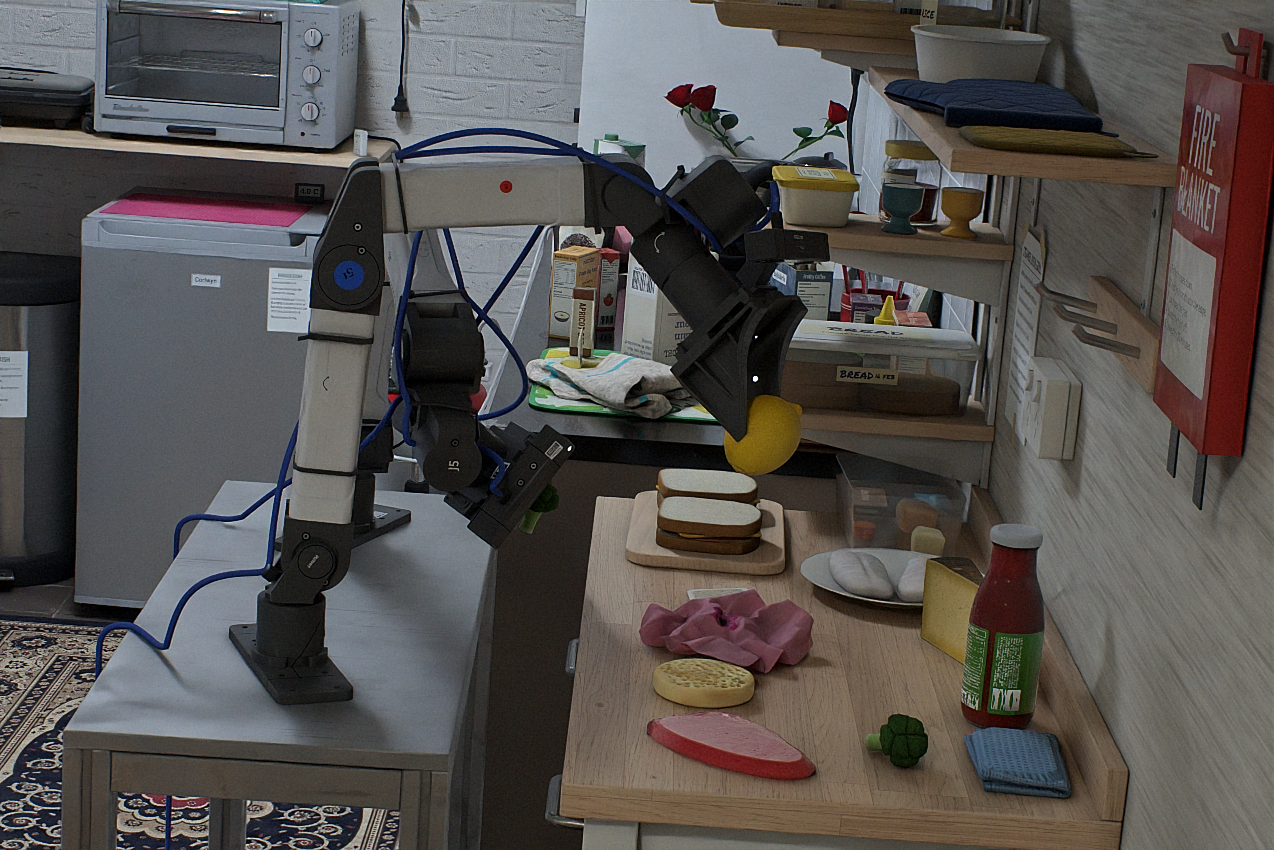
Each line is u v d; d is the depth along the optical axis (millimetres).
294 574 2166
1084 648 2136
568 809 1923
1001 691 2094
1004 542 2079
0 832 3876
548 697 3077
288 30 4881
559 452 2276
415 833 2054
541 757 3095
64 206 5313
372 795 2048
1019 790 1962
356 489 2627
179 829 3939
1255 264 1594
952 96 2089
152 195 5127
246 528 2662
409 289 2280
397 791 2048
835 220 2728
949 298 3191
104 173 5293
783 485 3012
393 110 5211
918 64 2422
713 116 4536
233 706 2115
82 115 5065
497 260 5327
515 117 5256
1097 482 2131
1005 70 2340
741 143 4502
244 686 2167
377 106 5254
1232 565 1638
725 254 4279
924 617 2348
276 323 4817
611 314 3687
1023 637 2085
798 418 2143
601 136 4651
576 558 3036
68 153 5284
